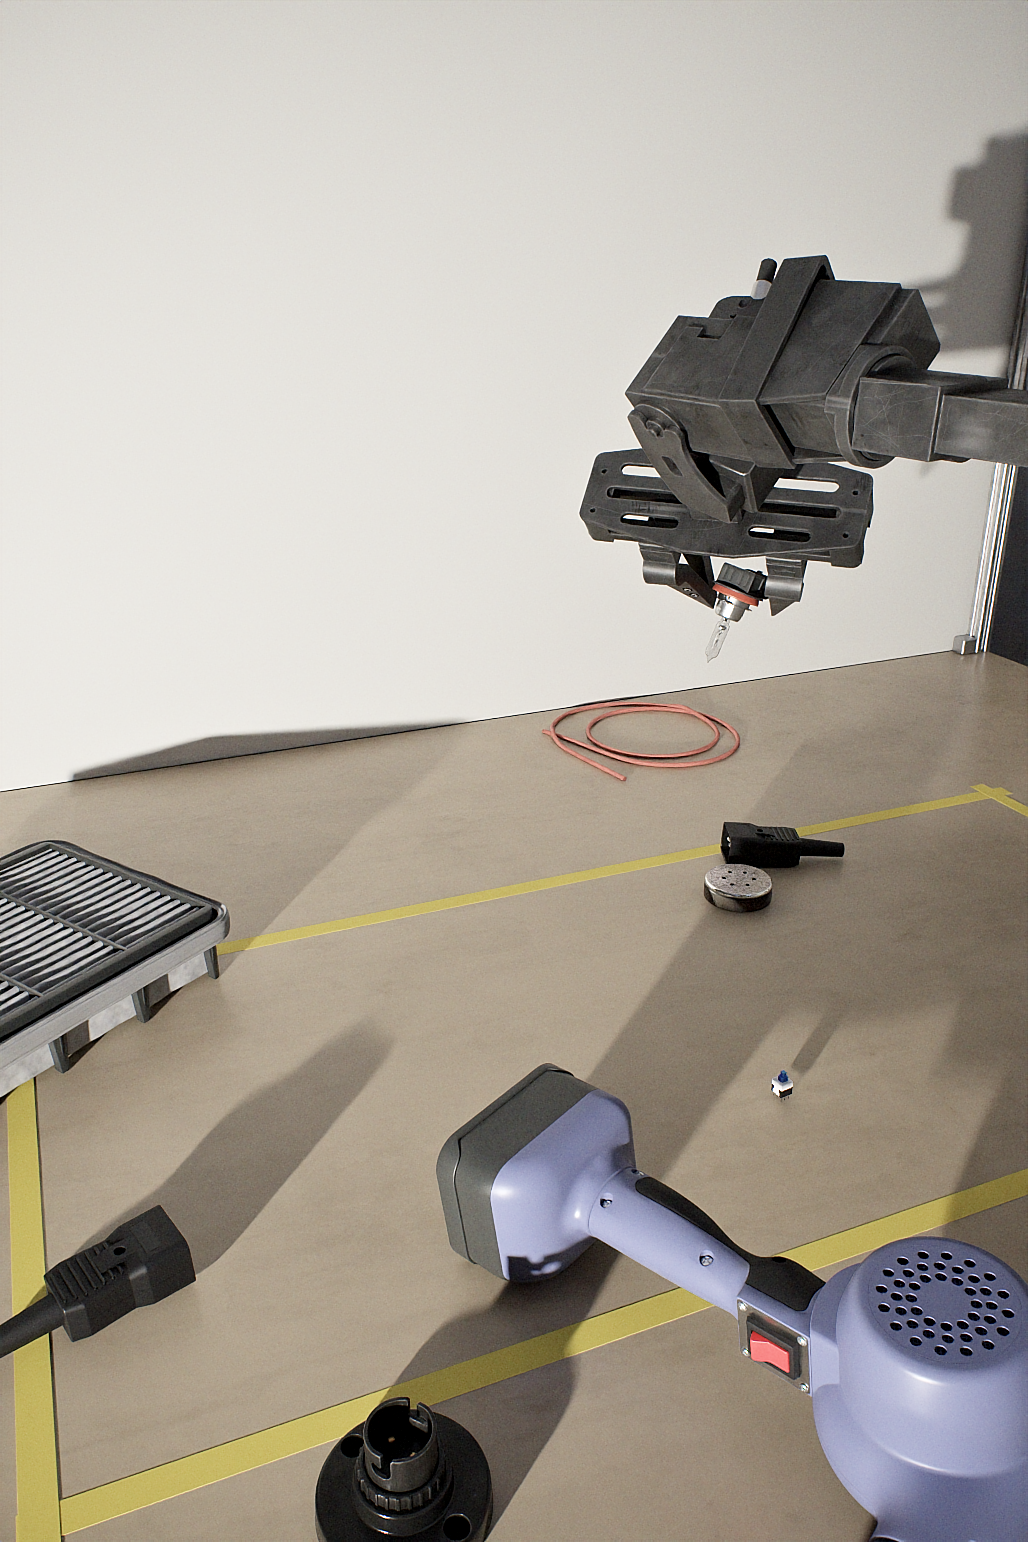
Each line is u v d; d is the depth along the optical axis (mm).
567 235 1038
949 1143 612
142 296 925
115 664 1019
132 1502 435
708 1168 595
